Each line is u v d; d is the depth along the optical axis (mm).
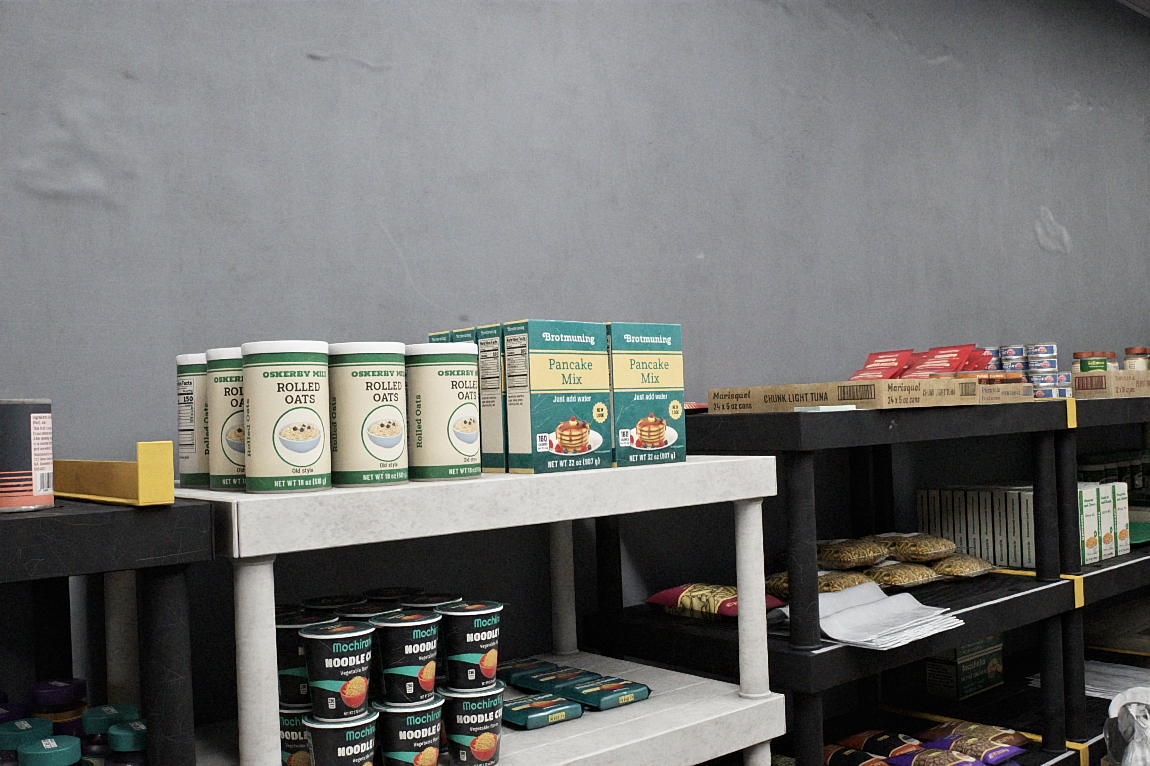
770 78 2734
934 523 2802
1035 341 3558
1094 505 2651
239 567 1222
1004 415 2232
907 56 3145
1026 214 3560
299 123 1896
